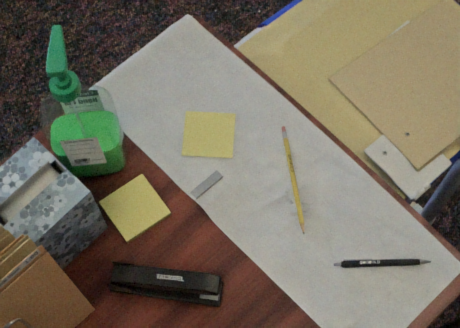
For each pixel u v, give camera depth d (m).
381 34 1.157
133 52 2.234
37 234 0.822
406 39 1.149
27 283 0.725
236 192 0.970
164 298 0.931
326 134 0.994
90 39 2.246
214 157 0.983
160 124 0.995
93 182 0.974
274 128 0.994
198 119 0.995
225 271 0.945
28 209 0.829
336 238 0.956
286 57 1.144
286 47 1.148
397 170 1.093
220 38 1.030
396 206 0.968
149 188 0.963
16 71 2.218
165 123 0.995
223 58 1.021
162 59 1.020
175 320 0.929
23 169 0.841
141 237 0.956
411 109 1.117
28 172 0.840
